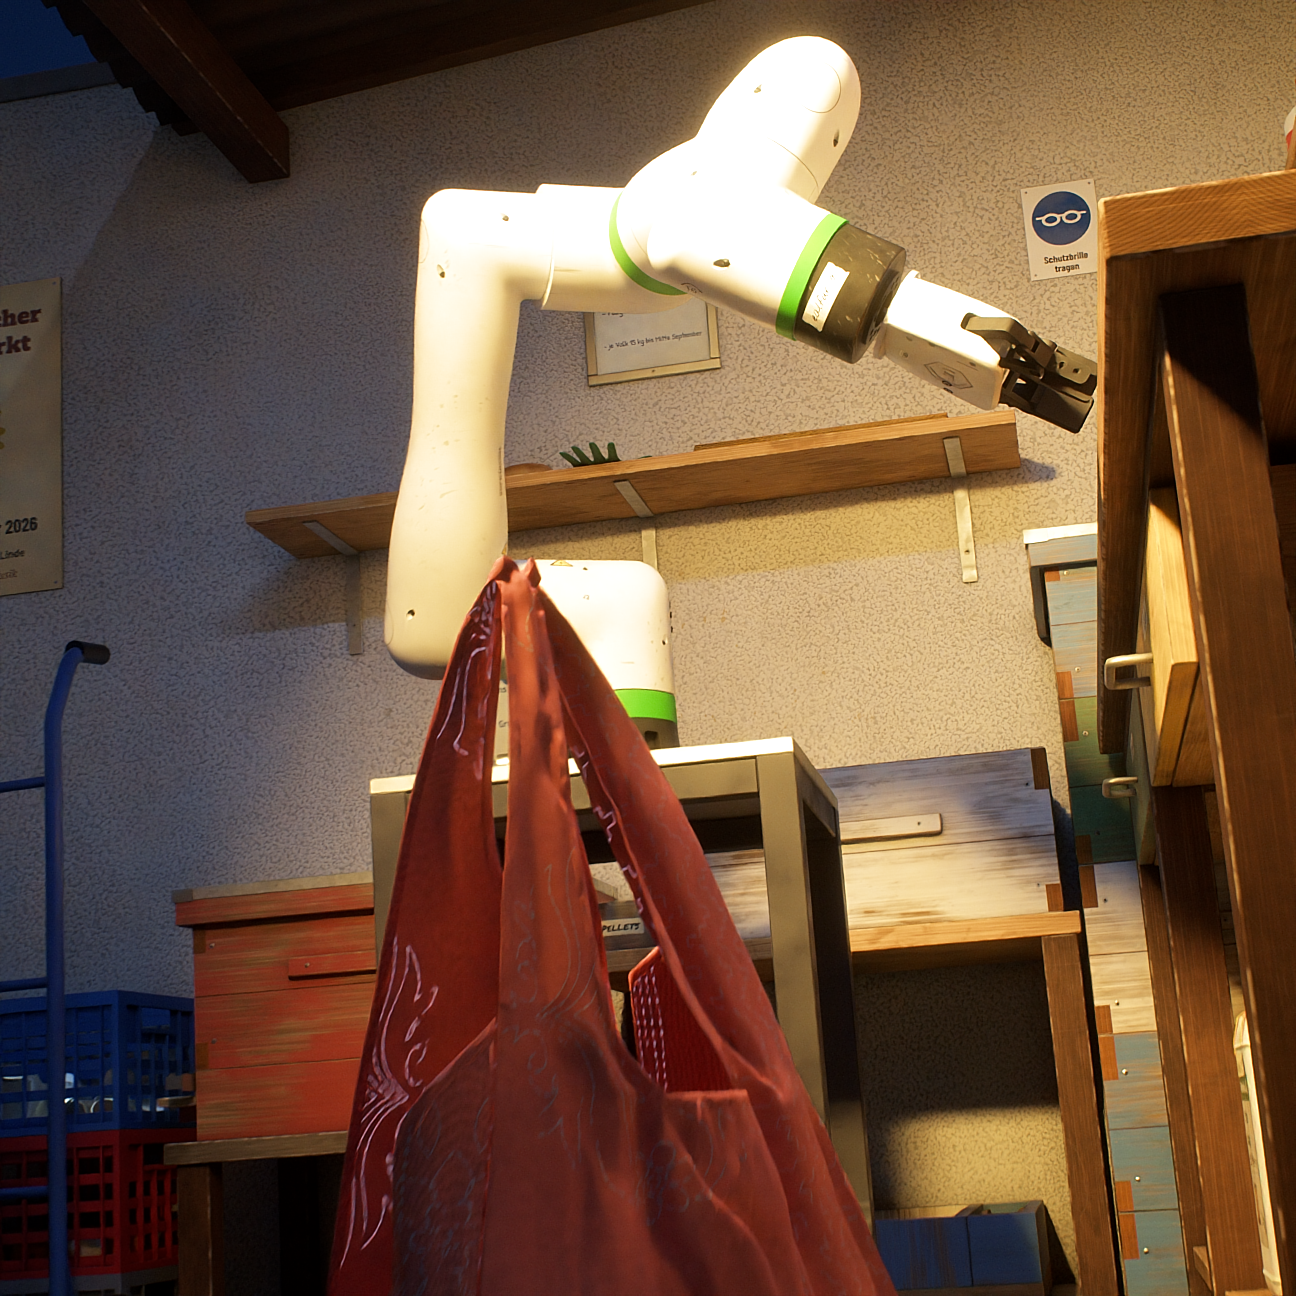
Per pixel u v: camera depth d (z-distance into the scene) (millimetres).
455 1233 966
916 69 3585
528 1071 1007
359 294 3722
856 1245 1195
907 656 3379
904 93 3581
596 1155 1019
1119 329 1281
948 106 3559
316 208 3776
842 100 1685
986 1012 3238
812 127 1672
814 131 1673
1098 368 1431
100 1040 3171
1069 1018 2777
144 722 3639
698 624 3464
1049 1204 3160
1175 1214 2704
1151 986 2724
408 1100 1065
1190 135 3458
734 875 2919
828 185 3576
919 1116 3227
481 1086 992
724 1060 1121
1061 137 3505
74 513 3753
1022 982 3235
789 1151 1138
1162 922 2693
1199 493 1200
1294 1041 1129
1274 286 1230
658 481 3342
